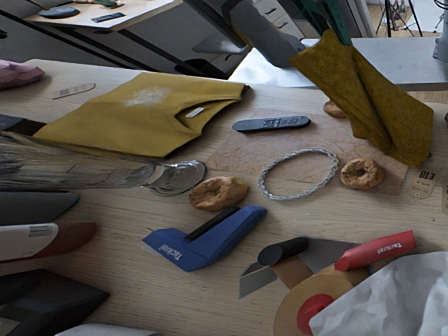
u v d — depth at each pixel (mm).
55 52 1040
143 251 269
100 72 487
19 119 355
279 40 584
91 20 938
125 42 1246
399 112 239
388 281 225
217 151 359
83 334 200
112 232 282
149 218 293
